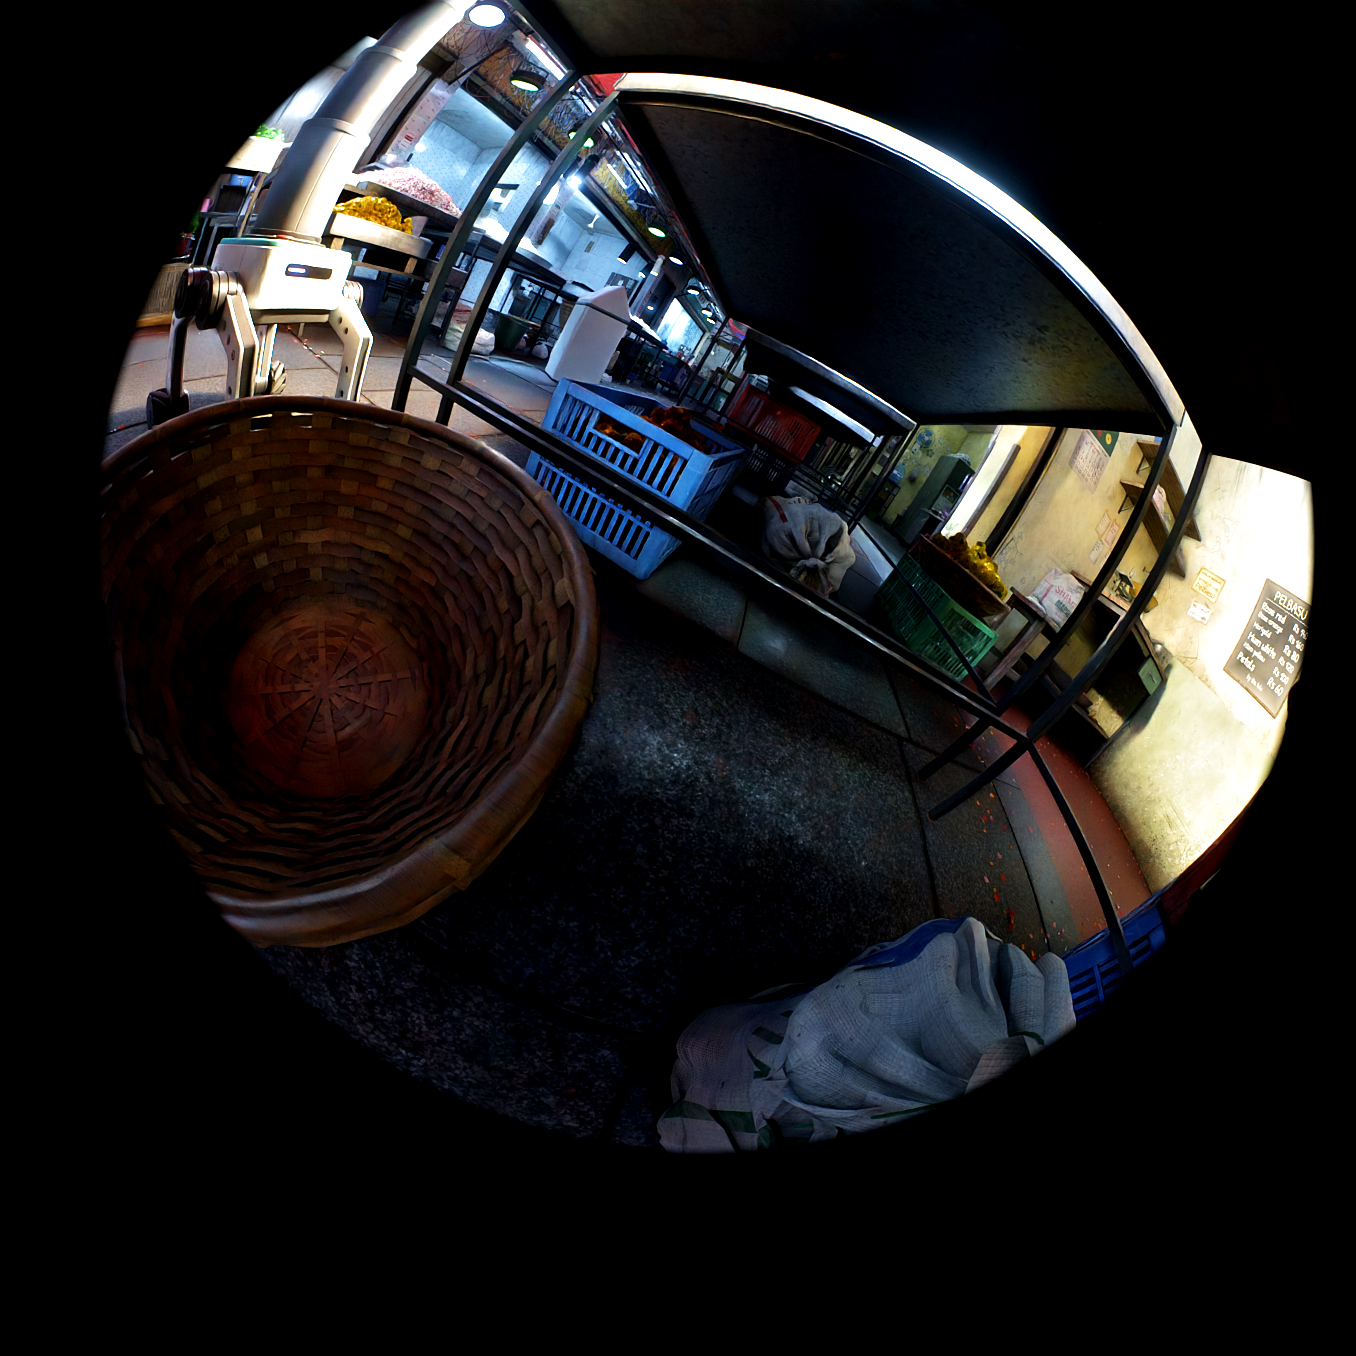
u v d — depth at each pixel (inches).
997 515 53.94
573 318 86.58
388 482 11.53
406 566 12.60
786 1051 2.05
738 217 26.85
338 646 8.95
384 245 33.61
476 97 39.78
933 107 5.32
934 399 48.84
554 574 10.83
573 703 6.16
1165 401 9.25
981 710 15.01
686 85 10.07
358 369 16.87
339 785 5.47
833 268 29.05
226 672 4.20
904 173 10.95
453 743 7.72
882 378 56.36
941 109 5.18
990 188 9.20
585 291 120.41
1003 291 15.97
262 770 3.59
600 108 11.41
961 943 4.08
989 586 41.91
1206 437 6.30
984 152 6.17
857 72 5.23
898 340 37.29
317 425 8.60
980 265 15.28
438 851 2.62
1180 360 5.64
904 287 24.92
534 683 8.15
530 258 83.62
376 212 27.01
